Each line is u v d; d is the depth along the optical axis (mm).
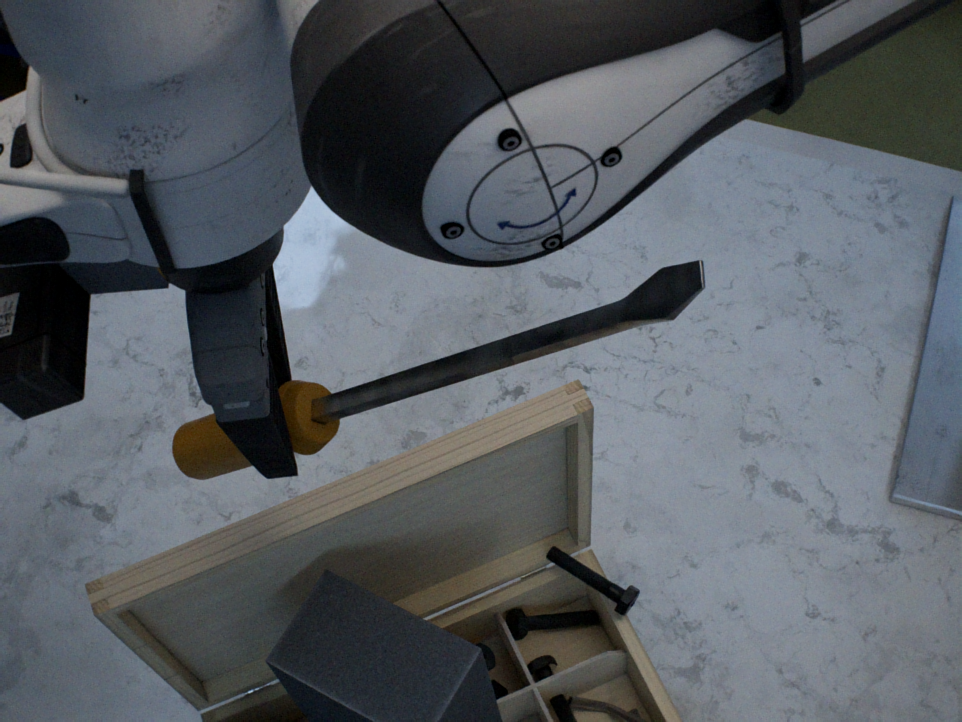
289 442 588
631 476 1017
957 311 1054
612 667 907
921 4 346
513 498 838
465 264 348
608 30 306
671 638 947
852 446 1014
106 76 366
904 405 1028
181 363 1105
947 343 1040
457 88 303
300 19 341
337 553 795
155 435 1070
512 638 896
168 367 1104
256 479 1042
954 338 1041
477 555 896
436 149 309
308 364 1094
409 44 302
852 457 1009
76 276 485
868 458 1007
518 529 887
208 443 631
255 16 379
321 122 321
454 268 1132
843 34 343
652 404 1048
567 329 515
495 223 330
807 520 985
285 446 566
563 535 921
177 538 1020
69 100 386
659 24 310
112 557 1016
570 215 339
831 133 2306
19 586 1008
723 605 956
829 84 2367
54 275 474
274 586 798
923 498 972
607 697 920
